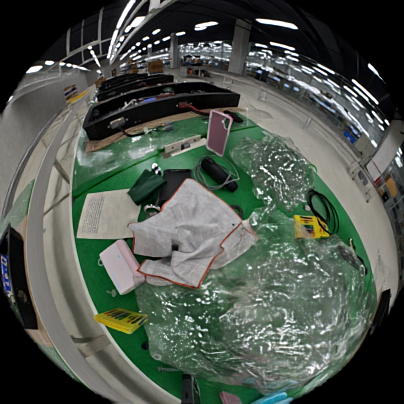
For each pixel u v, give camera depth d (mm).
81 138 508
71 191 338
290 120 3044
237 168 428
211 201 331
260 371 111
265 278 258
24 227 203
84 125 395
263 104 3458
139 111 489
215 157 447
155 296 225
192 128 542
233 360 145
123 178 373
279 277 258
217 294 238
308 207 371
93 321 572
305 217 330
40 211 355
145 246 255
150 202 338
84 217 292
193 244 244
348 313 144
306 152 2097
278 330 183
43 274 221
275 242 306
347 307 162
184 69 5262
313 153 2153
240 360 144
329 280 239
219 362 143
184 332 188
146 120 548
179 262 214
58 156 1586
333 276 244
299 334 164
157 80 1088
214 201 332
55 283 623
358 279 212
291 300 224
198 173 401
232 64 5815
